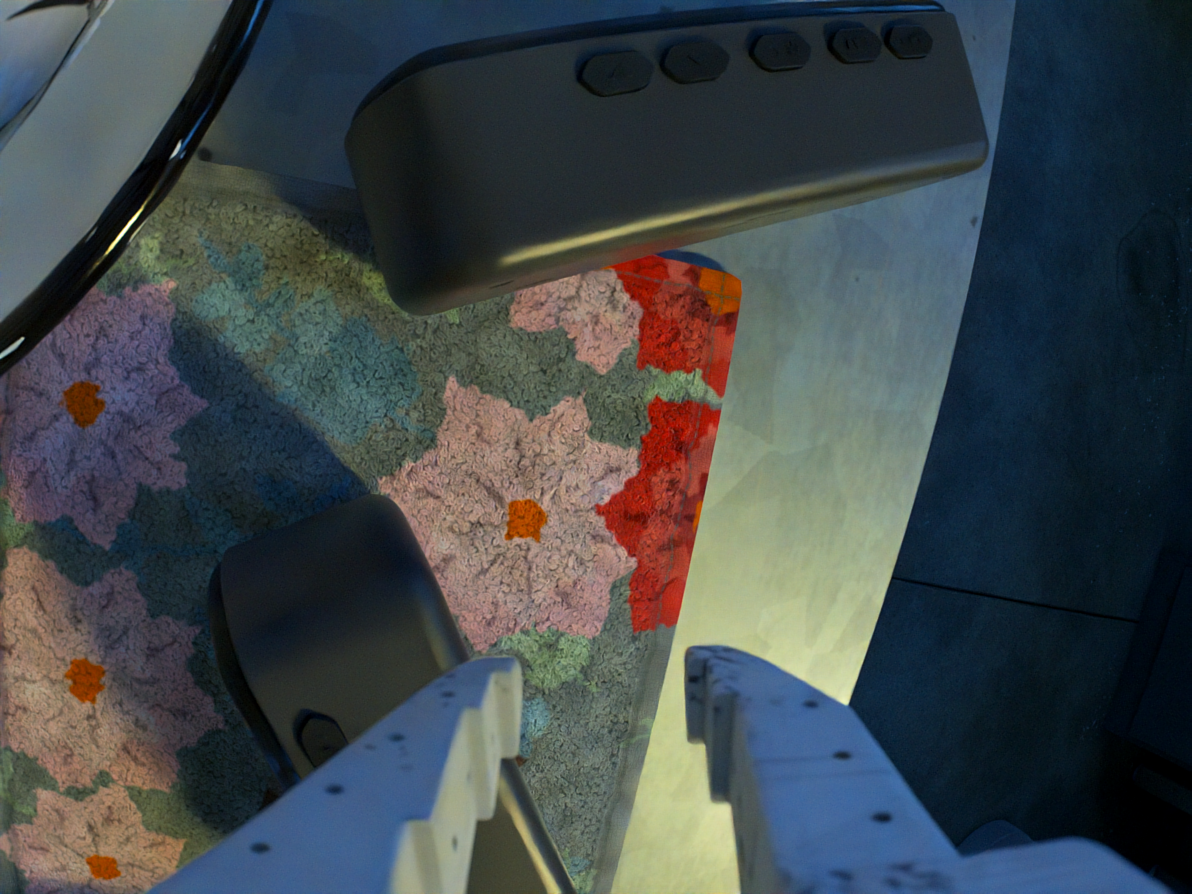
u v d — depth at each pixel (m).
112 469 0.178
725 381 0.228
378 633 0.142
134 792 0.188
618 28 0.144
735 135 0.152
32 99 0.082
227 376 0.185
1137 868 1.661
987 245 1.146
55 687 0.178
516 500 0.213
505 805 0.156
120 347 0.175
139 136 0.156
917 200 0.248
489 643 0.216
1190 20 1.287
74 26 0.078
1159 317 1.330
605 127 0.143
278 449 0.191
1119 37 1.213
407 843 0.060
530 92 0.138
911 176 0.171
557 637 0.223
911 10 0.168
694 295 0.221
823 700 0.078
